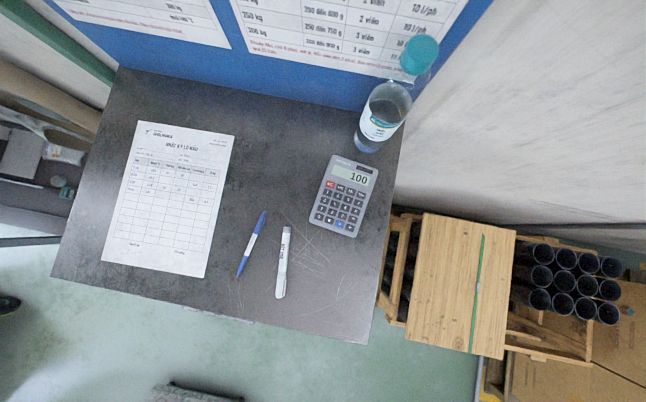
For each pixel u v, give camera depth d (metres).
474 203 0.982
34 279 1.376
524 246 0.782
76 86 0.602
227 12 0.262
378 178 0.406
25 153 1.270
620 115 0.314
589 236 1.179
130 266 0.389
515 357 1.179
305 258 0.390
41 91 0.574
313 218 0.385
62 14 0.321
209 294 0.383
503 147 0.464
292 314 0.379
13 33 0.417
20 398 1.300
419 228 0.778
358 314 0.379
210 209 0.399
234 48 0.318
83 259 0.390
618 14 0.199
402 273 0.819
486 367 1.317
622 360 0.799
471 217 1.332
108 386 1.307
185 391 1.232
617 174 0.478
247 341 1.334
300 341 1.334
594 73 0.259
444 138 0.477
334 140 0.414
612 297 0.741
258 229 0.387
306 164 0.409
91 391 1.304
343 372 1.315
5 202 1.259
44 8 0.337
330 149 0.412
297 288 0.384
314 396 1.300
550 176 0.555
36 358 1.325
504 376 1.311
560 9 0.204
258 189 0.404
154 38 0.332
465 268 0.727
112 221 0.397
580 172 0.503
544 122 0.361
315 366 1.318
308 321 0.378
